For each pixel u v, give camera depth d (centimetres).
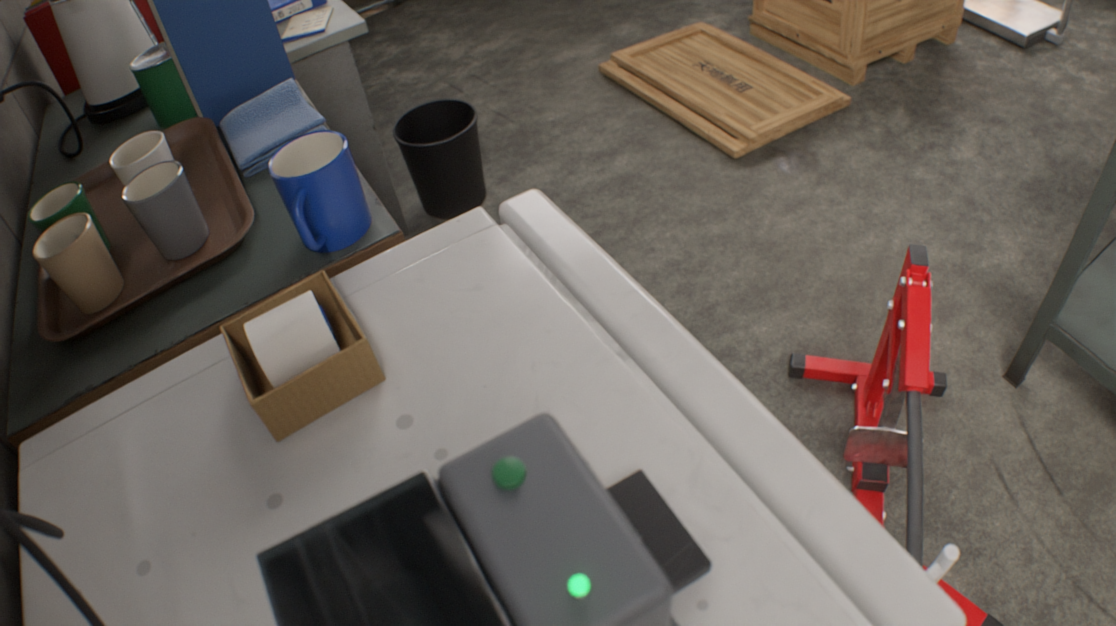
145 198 70.5
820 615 39.2
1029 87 232.8
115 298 68.7
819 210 196.0
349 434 53.5
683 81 244.0
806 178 206.8
